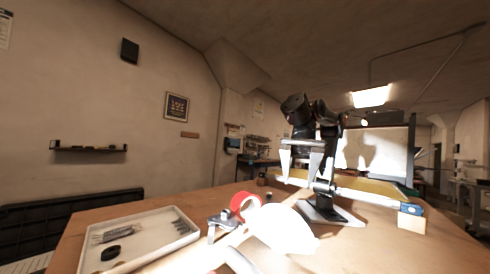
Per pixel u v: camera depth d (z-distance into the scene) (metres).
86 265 0.243
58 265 0.242
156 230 0.354
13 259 1.028
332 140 0.541
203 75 2.323
